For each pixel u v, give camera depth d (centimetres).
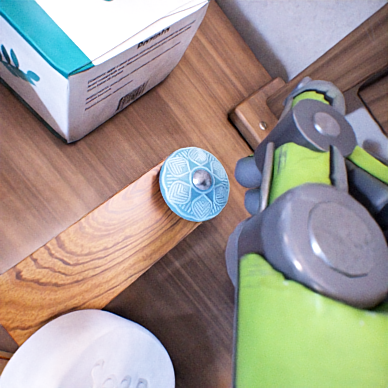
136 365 12.2
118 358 11.2
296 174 5.5
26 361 8.4
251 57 27.2
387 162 7.1
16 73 13.1
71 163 16.5
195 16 15.3
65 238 14.2
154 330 16.0
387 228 5.4
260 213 5.1
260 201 5.5
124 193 15.6
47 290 13.6
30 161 15.5
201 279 18.2
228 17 29.3
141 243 15.4
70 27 10.9
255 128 22.3
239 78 25.5
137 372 12.2
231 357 17.7
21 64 12.0
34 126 16.1
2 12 9.9
